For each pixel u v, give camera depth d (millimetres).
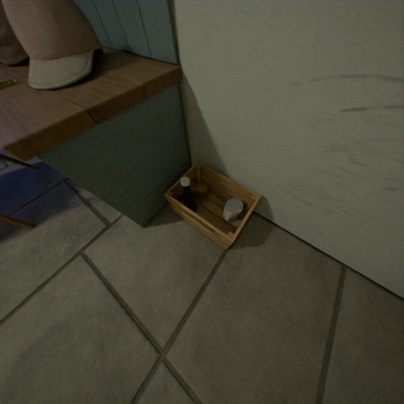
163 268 516
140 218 540
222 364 387
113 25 360
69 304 464
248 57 252
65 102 247
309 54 207
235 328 425
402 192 258
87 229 602
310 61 211
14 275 514
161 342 412
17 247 568
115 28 363
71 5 269
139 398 362
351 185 303
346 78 202
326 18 177
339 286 481
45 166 811
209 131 442
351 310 443
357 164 269
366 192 295
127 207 449
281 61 230
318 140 279
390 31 159
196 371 381
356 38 175
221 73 298
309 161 320
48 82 272
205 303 459
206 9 239
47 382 375
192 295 471
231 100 327
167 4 258
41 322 441
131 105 291
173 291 478
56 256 546
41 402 358
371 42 170
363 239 385
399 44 161
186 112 443
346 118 232
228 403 352
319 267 508
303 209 440
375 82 189
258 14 208
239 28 232
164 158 473
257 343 407
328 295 464
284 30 204
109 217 631
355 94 208
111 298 471
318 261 519
